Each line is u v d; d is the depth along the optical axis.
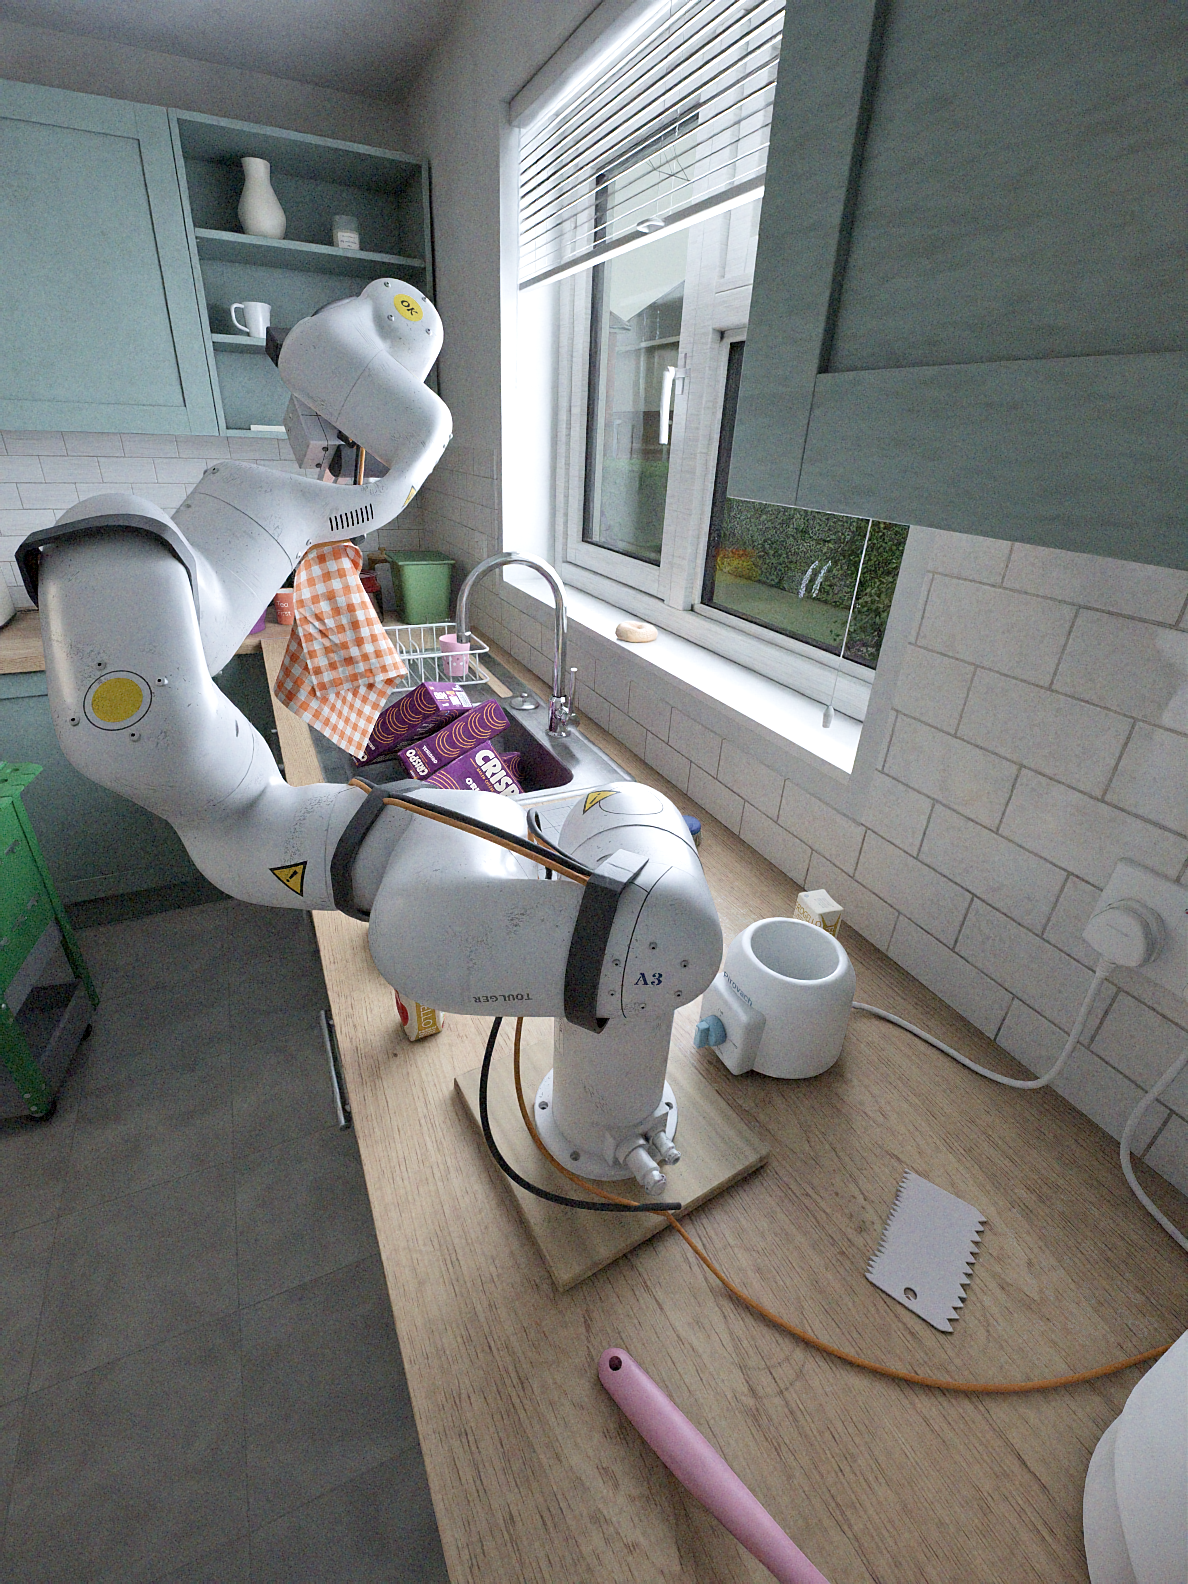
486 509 1.871
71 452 2.005
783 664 1.136
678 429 1.308
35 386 1.684
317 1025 1.841
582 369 1.610
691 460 1.267
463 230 1.707
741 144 1.035
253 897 0.435
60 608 0.375
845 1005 0.621
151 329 1.737
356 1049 0.661
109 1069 1.675
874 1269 0.500
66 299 1.640
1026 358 0.282
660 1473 0.393
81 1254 1.293
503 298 1.569
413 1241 0.505
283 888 0.420
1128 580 0.530
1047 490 0.277
